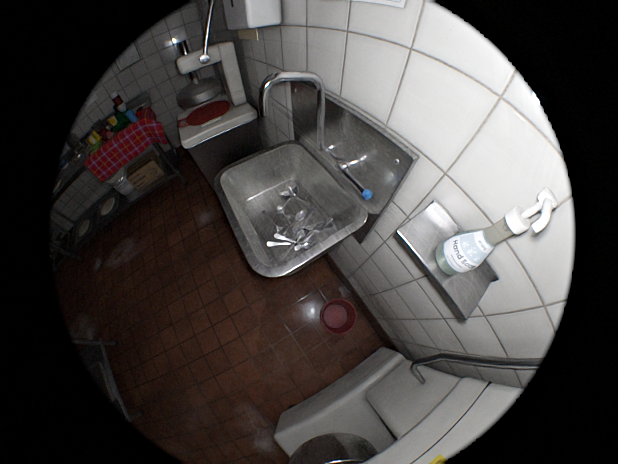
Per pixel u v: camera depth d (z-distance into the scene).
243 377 0.923
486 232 0.227
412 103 0.232
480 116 0.155
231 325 1.070
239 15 0.273
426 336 0.546
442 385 0.382
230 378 0.913
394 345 0.896
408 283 0.514
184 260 1.262
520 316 0.196
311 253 0.426
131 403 0.686
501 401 0.168
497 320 0.251
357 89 0.306
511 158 0.145
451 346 0.428
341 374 0.948
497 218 0.200
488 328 0.278
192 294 1.148
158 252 1.283
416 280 0.470
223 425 0.752
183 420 0.722
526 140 0.115
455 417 0.227
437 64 0.157
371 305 0.922
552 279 0.130
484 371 0.312
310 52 0.331
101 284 1.105
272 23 0.301
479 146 0.179
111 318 0.984
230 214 0.472
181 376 0.879
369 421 0.573
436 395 0.361
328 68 0.326
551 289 0.132
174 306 1.098
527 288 0.176
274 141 0.931
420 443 0.219
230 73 0.665
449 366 0.473
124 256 1.250
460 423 0.201
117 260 1.227
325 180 0.578
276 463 0.639
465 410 0.225
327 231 0.640
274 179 0.703
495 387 0.215
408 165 0.288
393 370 0.668
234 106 0.846
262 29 0.395
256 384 0.907
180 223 1.412
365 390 0.647
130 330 0.971
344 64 0.286
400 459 0.203
